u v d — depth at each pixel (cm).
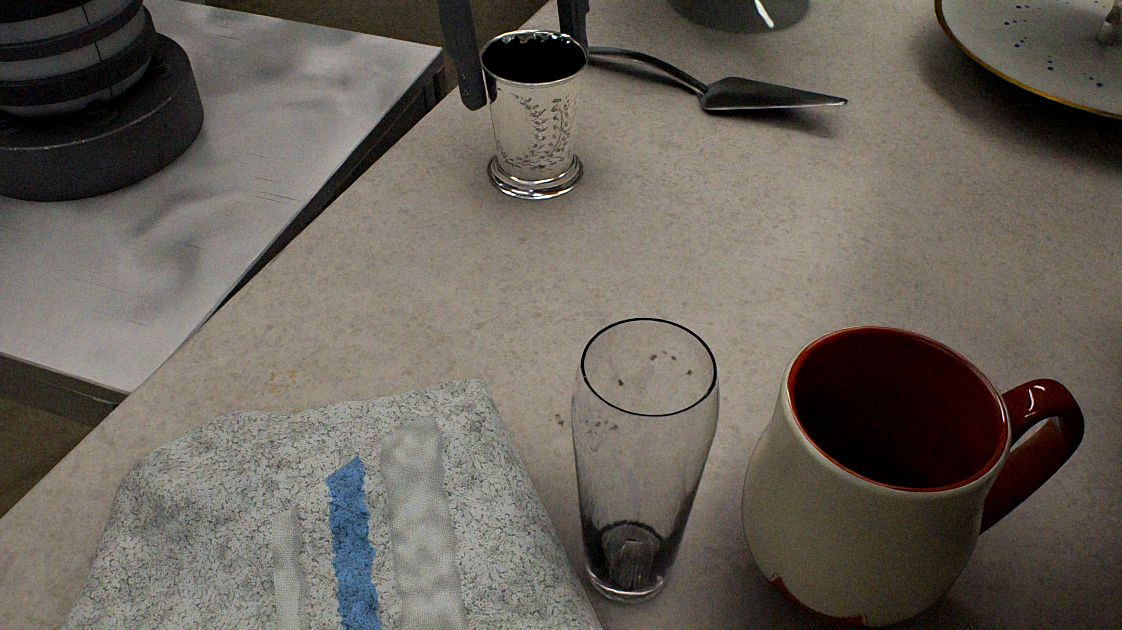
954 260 61.2
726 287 59.2
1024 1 79.8
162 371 53.8
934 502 33.9
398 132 80.0
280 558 38.7
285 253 61.1
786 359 54.9
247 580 40.1
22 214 67.0
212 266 63.2
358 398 52.5
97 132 66.3
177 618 40.5
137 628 40.5
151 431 50.7
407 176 67.1
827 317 57.4
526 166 64.2
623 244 62.0
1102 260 61.4
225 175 70.4
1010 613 43.5
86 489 48.0
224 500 41.7
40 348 57.7
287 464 42.5
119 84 67.4
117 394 55.7
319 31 86.0
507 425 51.3
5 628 42.5
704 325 56.8
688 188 66.3
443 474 41.8
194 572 41.5
